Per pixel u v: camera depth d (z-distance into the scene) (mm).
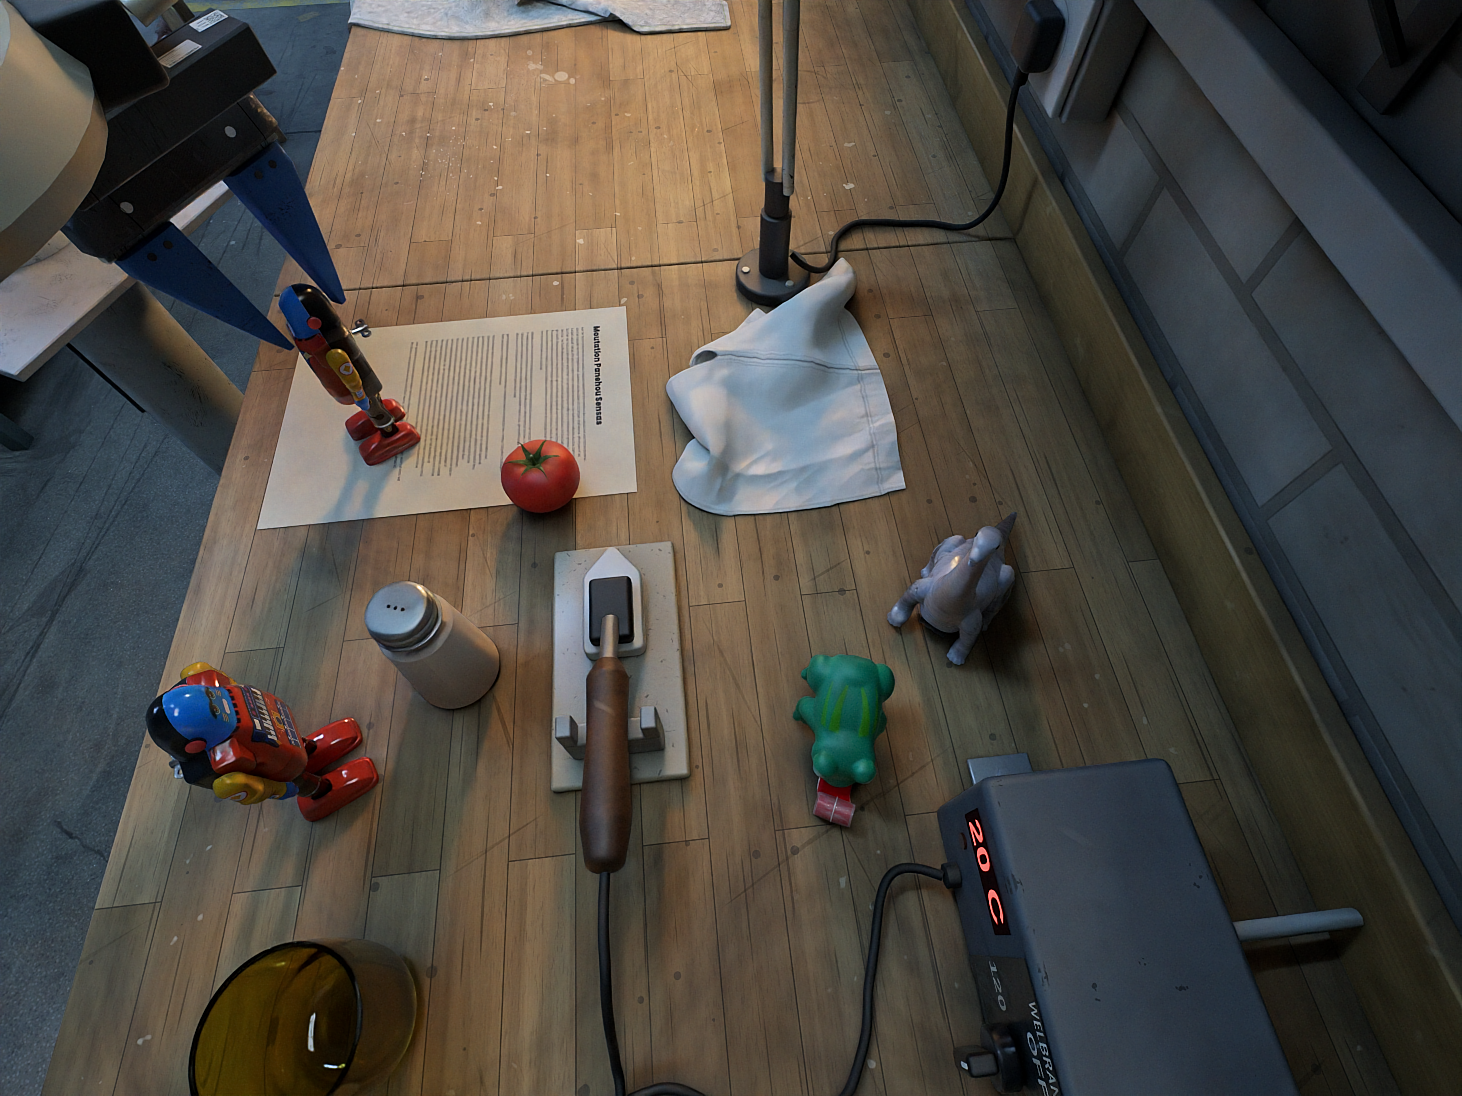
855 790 458
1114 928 327
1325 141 361
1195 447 502
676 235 721
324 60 2549
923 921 422
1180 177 508
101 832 1293
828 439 591
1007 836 347
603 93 845
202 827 450
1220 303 482
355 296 681
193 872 437
